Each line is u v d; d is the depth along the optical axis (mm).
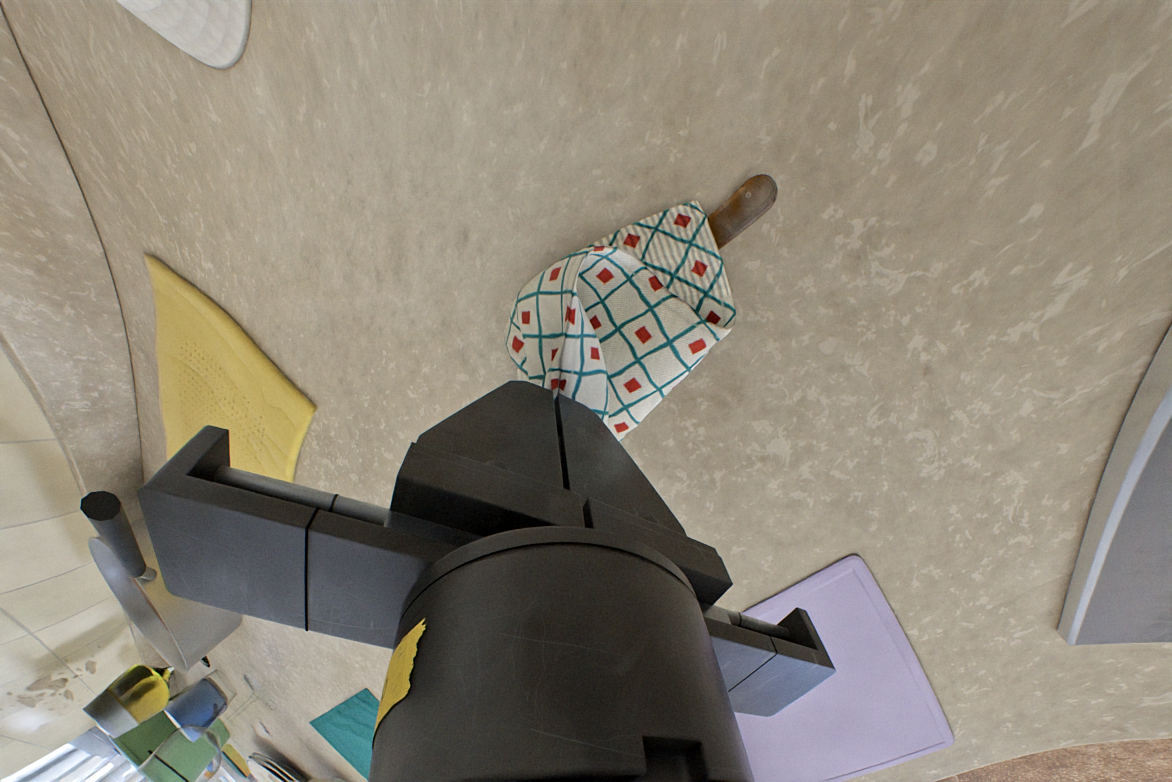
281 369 215
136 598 392
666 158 107
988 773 1139
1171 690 131
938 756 192
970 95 81
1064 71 77
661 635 54
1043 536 122
